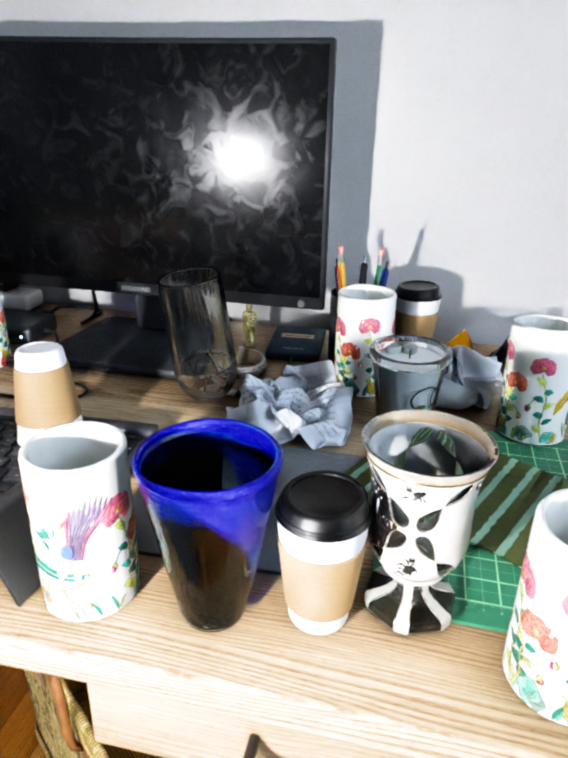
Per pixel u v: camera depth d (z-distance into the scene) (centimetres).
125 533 45.7
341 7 87.1
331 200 97.7
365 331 76.4
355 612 47.3
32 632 45.4
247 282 85.2
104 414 75.2
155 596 48.6
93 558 44.2
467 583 49.8
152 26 93.7
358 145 93.6
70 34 96.9
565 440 70.2
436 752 39.5
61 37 78.1
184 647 44.2
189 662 43.1
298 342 93.4
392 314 77.1
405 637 45.3
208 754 48.8
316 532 40.2
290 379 78.7
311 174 77.6
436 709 40.2
